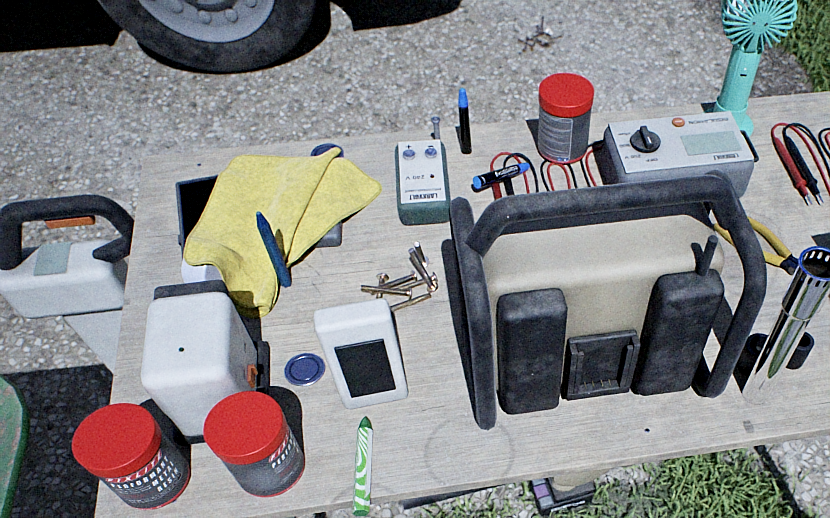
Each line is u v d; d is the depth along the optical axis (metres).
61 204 1.108
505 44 2.557
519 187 1.027
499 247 0.694
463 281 0.647
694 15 2.681
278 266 0.888
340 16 2.618
